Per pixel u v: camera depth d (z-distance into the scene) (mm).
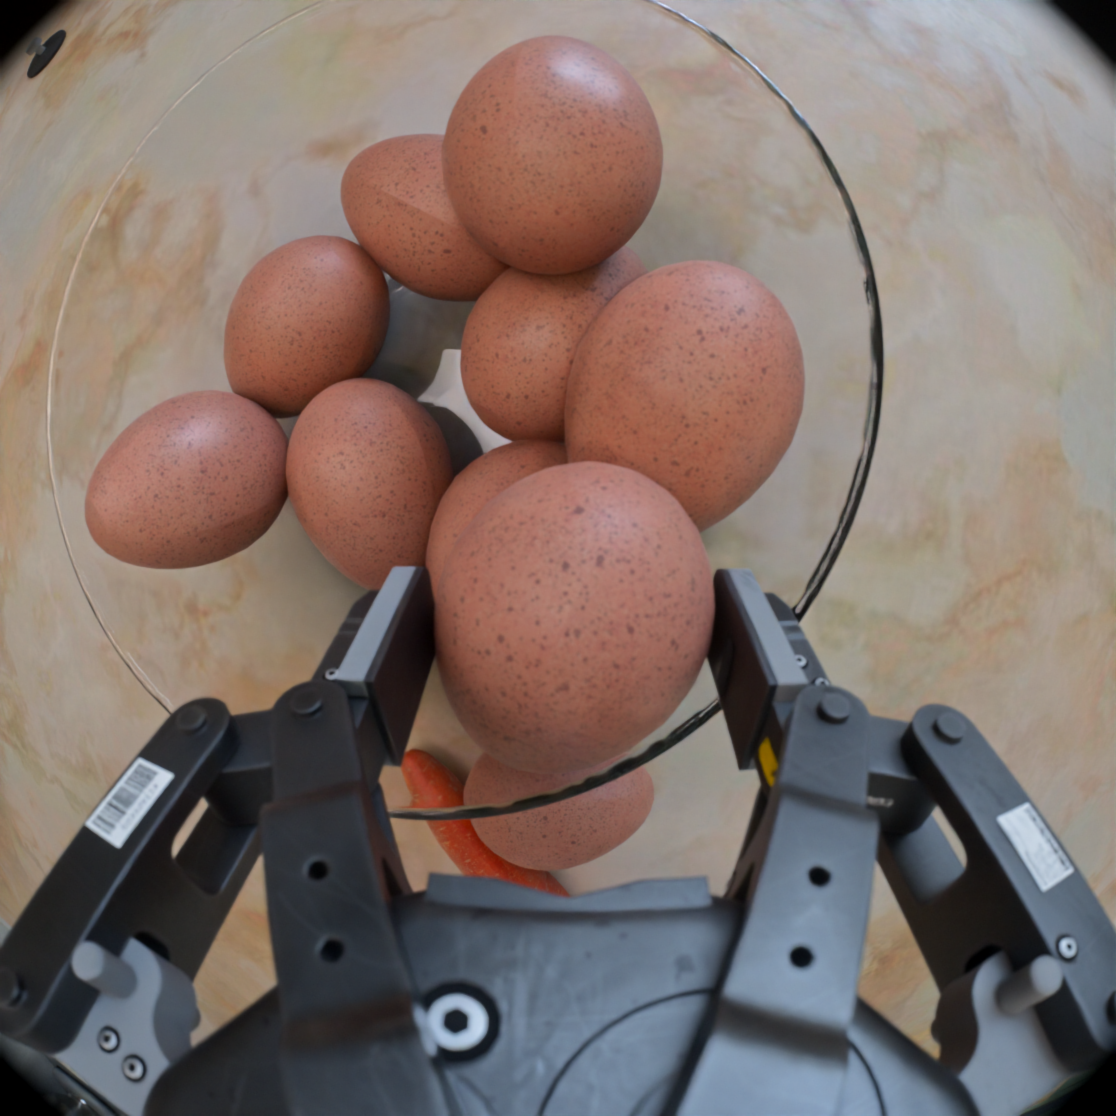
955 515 201
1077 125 150
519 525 89
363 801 54
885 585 209
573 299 135
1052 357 182
